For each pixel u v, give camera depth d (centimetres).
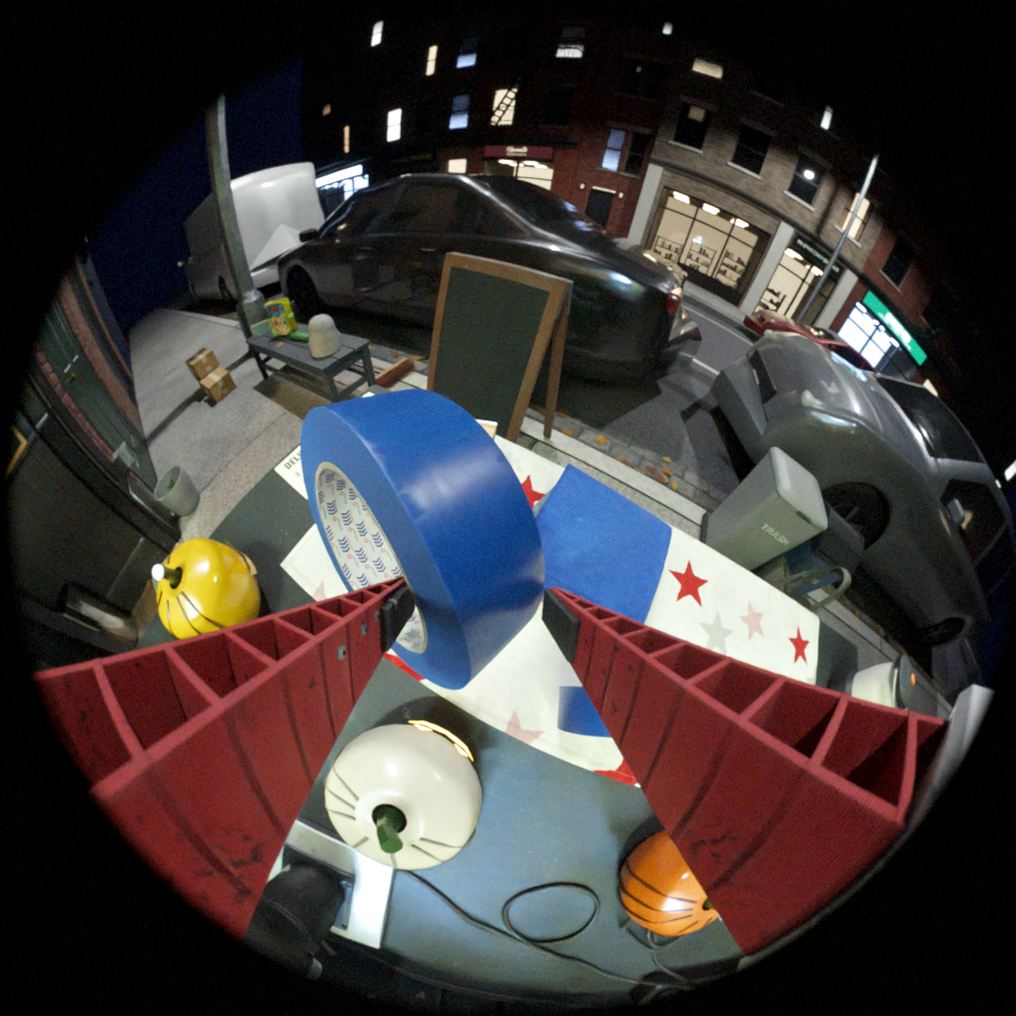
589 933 9.2
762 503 90.7
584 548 31.0
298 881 7.3
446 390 127.4
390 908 9.9
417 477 6.5
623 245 141.6
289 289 228.1
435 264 154.4
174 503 89.8
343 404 7.4
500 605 7.7
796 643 29.9
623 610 27.7
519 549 8.1
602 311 138.4
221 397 153.0
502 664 26.7
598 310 138.9
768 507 87.9
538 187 157.4
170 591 14.8
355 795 11.4
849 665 27.5
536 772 21.2
